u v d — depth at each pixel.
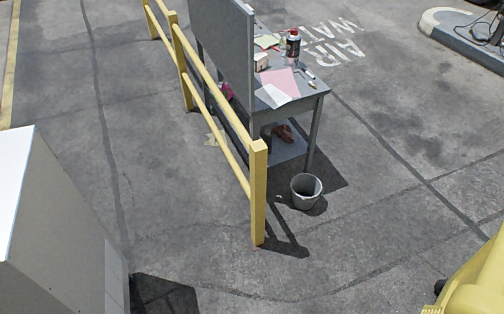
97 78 3.592
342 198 2.461
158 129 3.012
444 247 2.181
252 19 1.428
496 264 0.793
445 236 2.233
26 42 4.167
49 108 3.245
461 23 4.047
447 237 2.228
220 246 2.204
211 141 2.875
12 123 3.097
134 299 1.975
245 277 2.058
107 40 4.175
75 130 3.018
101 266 1.512
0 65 3.798
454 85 3.420
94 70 3.702
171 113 3.167
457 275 1.640
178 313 1.920
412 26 4.329
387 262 2.113
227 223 2.327
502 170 2.624
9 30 4.393
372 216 2.348
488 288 0.752
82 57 3.898
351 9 4.708
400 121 3.045
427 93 3.332
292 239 2.232
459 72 3.582
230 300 1.966
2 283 0.883
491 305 0.698
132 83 3.518
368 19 4.484
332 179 2.586
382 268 2.085
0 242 0.848
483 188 2.505
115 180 2.608
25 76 3.638
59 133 2.993
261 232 2.081
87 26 4.449
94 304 1.323
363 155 2.758
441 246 2.186
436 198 2.447
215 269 2.096
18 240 0.895
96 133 2.987
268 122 2.000
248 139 1.643
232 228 2.296
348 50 3.923
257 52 2.262
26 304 0.996
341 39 4.114
